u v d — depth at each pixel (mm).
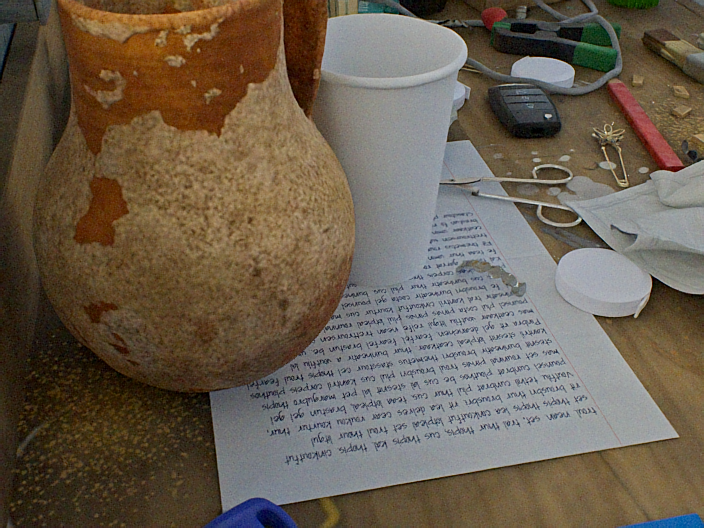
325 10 372
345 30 455
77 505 352
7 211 418
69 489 359
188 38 294
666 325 450
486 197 550
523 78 679
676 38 746
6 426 365
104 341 346
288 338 357
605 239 511
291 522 331
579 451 377
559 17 818
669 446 381
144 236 319
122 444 378
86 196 327
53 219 338
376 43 463
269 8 313
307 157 350
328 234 352
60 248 335
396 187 428
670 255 488
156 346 338
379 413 394
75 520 346
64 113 649
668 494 359
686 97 678
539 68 694
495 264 492
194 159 316
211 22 294
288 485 360
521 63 702
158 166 316
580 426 389
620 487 362
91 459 372
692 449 380
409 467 368
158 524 345
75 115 332
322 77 393
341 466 368
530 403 400
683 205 528
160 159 316
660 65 734
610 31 742
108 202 323
